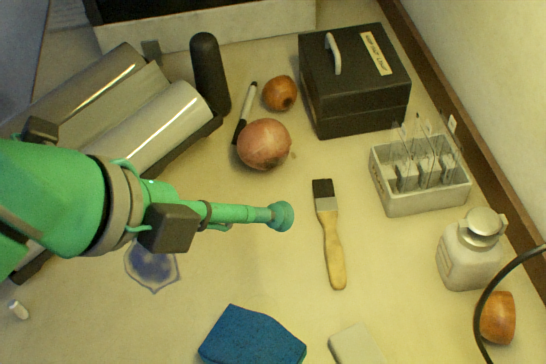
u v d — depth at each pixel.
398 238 0.656
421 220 0.671
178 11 0.876
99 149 0.641
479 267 0.562
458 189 0.651
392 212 0.665
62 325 0.610
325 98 0.705
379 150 0.707
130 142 0.648
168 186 0.399
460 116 0.717
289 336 0.556
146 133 0.655
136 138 0.650
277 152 0.693
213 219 0.449
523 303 0.591
